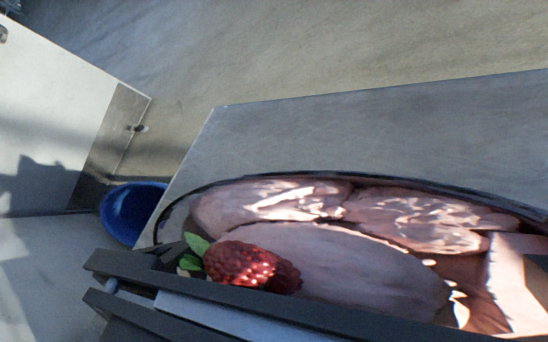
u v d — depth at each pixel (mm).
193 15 881
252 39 720
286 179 87
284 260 60
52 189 1080
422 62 471
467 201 57
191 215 129
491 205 55
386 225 64
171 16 961
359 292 53
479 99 93
